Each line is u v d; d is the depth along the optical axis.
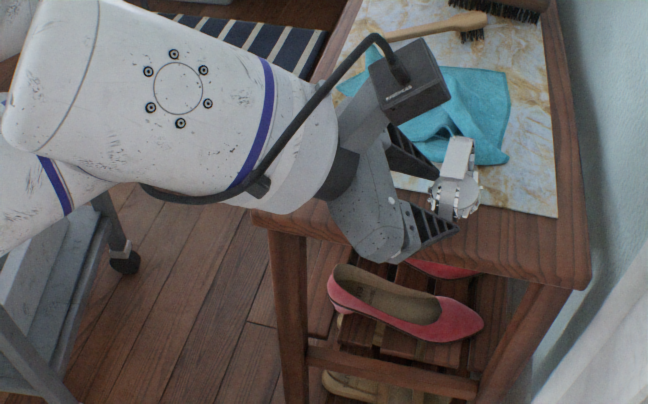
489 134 0.618
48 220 0.386
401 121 0.356
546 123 0.638
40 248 0.940
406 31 0.743
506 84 0.687
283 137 0.294
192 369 1.092
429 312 0.798
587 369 0.513
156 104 0.287
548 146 0.610
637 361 0.404
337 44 0.753
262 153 0.328
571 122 0.645
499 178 0.573
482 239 0.520
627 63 0.592
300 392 0.856
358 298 0.751
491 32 0.781
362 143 0.383
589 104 0.732
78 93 0.266
